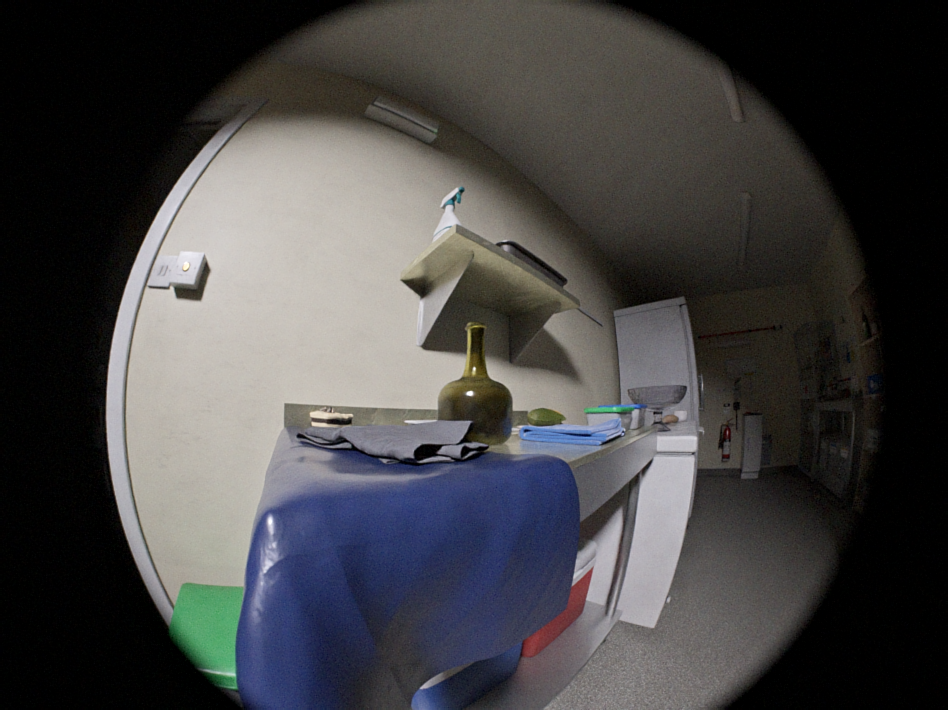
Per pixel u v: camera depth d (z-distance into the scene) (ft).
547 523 0.650
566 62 1.532
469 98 2.467
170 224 0.642
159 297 0.734
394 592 0.354
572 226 5.687
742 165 2.035
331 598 0.258
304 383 1.725
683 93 1.277
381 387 2.202
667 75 1.072
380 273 2.232
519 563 0.556
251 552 0.224
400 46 1.194
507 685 1.189
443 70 1.828
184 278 0.855
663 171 3.375
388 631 0.320
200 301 1.058
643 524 2.346
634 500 2.157
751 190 2.506
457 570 0.453
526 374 3.662
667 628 1.761
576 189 4.647
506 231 3.664
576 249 5.585
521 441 1.503
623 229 5.797
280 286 1.572
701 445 8.536
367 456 0.850
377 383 2.178
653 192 4.112
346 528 0.338
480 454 1.023
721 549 3.030
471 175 3.224
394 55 1.354
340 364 1.950
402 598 0.365
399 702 0.243
